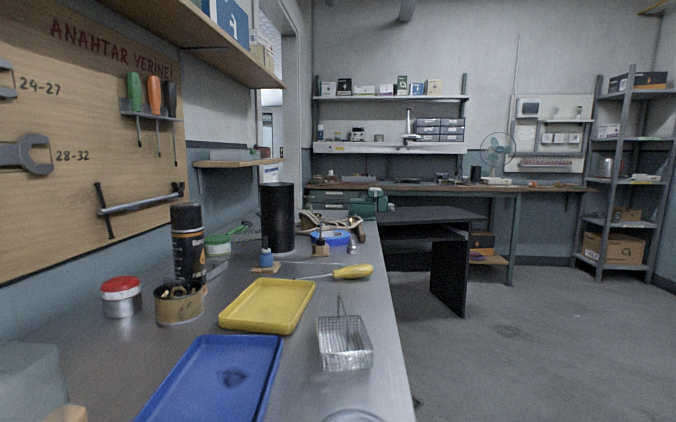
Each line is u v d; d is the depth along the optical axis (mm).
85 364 455
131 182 742
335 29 3259
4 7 473
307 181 3241
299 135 2724
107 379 425
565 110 3163
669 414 1519
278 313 594
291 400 391
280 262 875
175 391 401
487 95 3240
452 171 3403
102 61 652
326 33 3273
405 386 416
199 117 1070
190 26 773
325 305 633
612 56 3078
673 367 1852
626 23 3019
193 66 1025
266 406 369
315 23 3266
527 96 3171
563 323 2321
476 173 2902
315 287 716
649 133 3083
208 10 922
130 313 586
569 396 1627
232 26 1067
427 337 2136
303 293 679
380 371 444
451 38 3177
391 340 517
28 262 515
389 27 3210
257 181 1682
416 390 1661
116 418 364
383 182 3111
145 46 779
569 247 3433
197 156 1063
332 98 3195
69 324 558
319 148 3261
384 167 3460
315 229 1126
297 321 557
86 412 336
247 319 573
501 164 3345
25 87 504
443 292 2601
